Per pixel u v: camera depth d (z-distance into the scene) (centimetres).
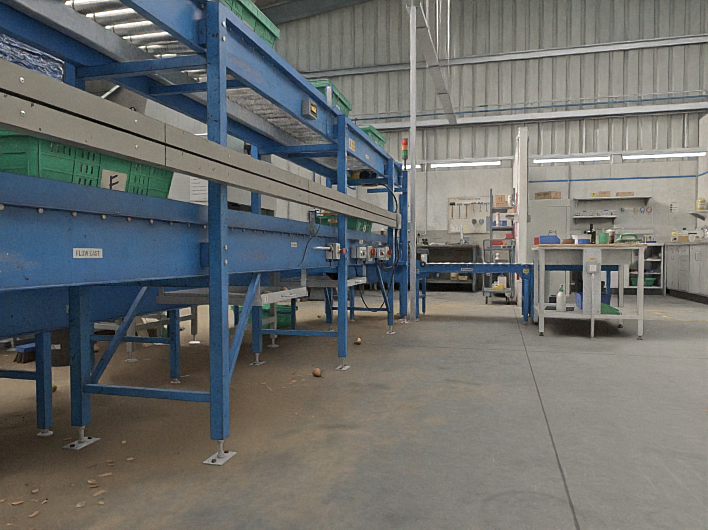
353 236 384.4
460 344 429.0
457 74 1081.5
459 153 1086.7
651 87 992.8
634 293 948.7
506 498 158.4
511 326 535.3
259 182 201.4
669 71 986.9
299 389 286.3
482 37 1066.9
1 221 112.0
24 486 166.9
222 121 184.5
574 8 1022.2
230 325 546.6
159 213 164.0
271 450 197.5
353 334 483.7
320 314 645.5
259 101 298.6
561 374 321.4
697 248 784.1
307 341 445.1
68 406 254.9
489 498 158.4
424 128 1096.1
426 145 1098.6
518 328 520.8
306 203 251.3
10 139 127.9
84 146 119.4
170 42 212.6
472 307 727.2
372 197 1127.8
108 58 208.6
